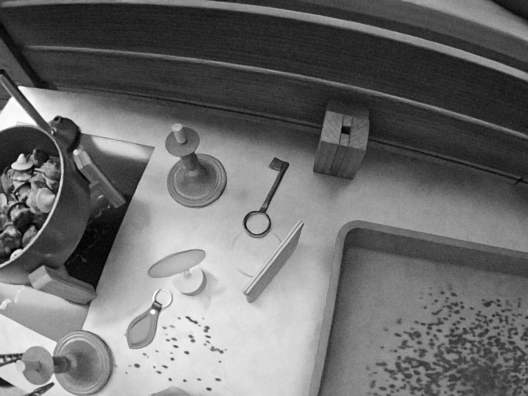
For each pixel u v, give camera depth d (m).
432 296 0.477
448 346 0.443
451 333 0.451
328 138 0.489
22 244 0.385
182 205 0.549
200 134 0.610
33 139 0.435
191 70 0.561
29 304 0.479
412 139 0.572
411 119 0.528
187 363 0.448
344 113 0.527
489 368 0.423
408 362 0.438
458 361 0.432
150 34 0.500
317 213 0.542
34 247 0.342
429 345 0.446
